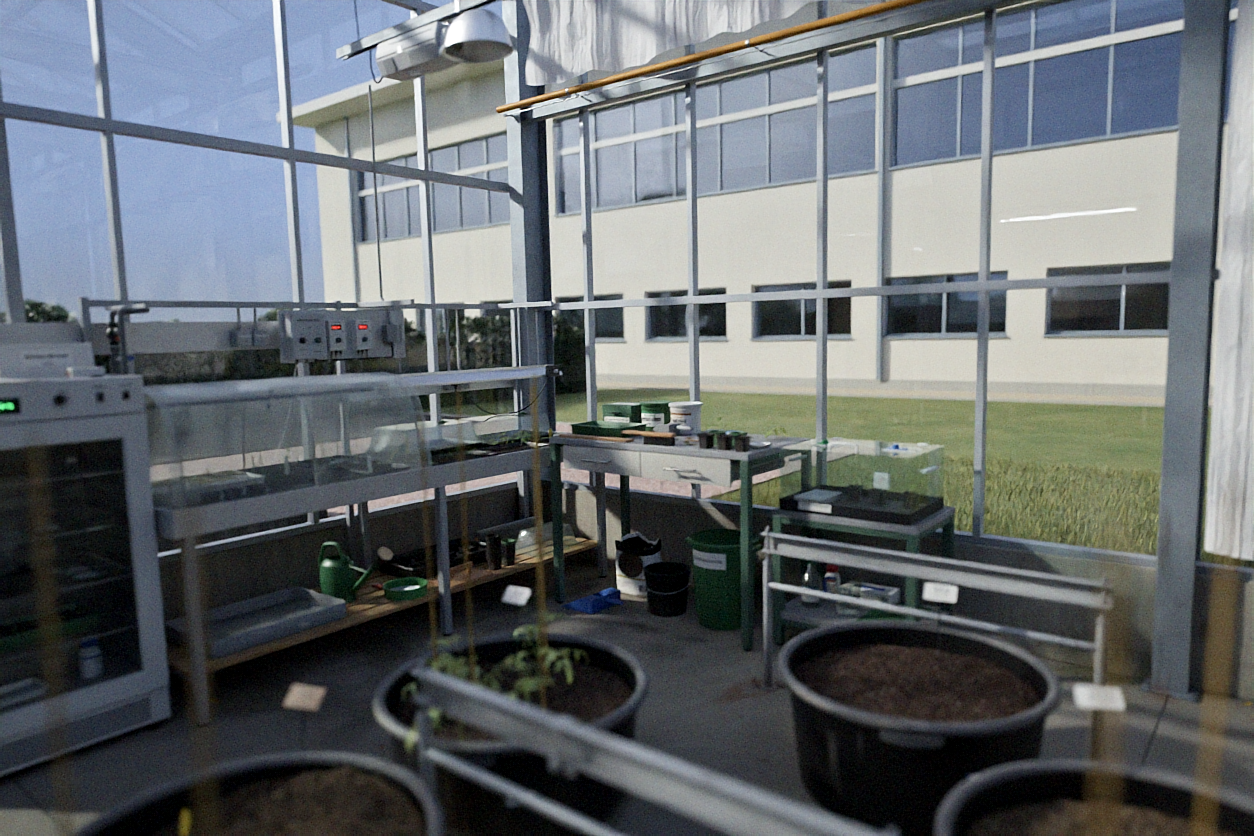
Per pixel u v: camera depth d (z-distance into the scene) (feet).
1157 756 8.998
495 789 6.135
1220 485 9.731
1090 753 8.618
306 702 6.762
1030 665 8.583
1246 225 9.304
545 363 17.592
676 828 7.905
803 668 9.023
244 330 12.606
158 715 10.095
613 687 8.717
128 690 9.783
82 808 8.479
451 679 6.442
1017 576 8.947
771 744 9.450
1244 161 9.270
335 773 6.820
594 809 7.623
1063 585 8.672
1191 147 9.769
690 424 14.196
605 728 7.390
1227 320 9.530
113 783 8.945
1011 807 6.456
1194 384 9.985
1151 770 6.397
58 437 9.098
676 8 13.786
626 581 14.804
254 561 13.123
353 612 12.289
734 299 14.240
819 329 13.333
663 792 5.208
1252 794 8.243
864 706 8.150
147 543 9.859
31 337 10.680
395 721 7.503
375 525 14.808
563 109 15.901
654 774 5.283
